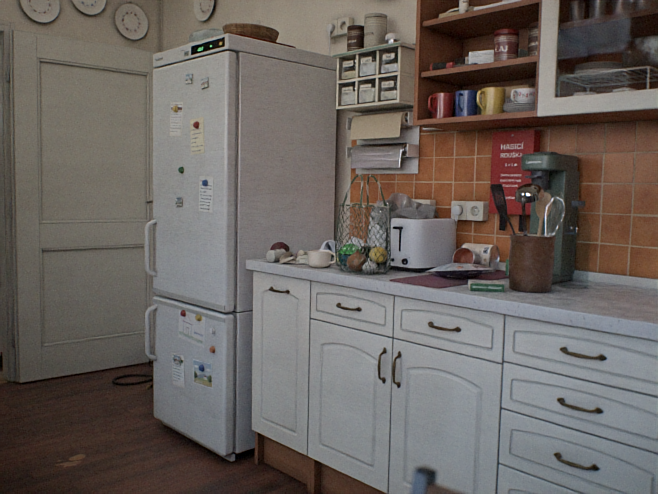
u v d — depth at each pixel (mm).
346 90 2723
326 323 2264
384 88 2620
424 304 1941
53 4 3648
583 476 1596
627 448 1514
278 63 2642
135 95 3933
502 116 2045
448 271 2016
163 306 2905
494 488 1787
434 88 2354
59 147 3667
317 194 2850
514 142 2279
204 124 2597
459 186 2512
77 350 3808
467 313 1829
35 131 3561
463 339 1843
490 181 2357
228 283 2550
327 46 3027
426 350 1943
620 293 1883
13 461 2605
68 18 3728
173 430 2986
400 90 2515
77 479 2462
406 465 2025
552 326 1641
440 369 1908
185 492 2380
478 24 2228
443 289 1890
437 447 1928
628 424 1510
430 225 2283
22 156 3528
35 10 3585
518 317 1712
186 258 2742
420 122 2286
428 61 2318
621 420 1522
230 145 2507
